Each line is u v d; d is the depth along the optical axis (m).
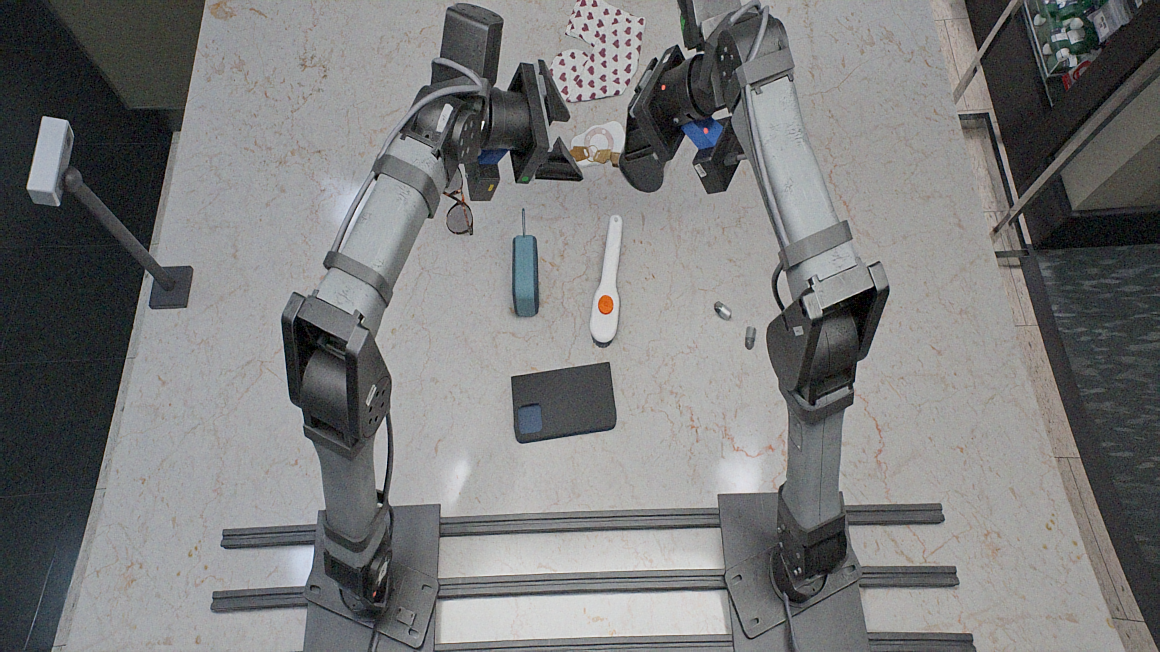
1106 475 1.936
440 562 1.049
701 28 0.782
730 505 1.042
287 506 1.083
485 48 0.789
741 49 0.727
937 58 1.350
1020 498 1.066
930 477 1.078
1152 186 1.976
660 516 1.048
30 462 2.013
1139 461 1.951
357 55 1.386
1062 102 2.056
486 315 1.187
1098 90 1.943
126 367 2.102
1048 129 2.106
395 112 1.337
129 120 2.411
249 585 1.045
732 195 1.258
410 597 0.998
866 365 1.142
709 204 1.253
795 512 0.861
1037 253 2.166
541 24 1.405
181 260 1.236
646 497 1.075
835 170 1.270
